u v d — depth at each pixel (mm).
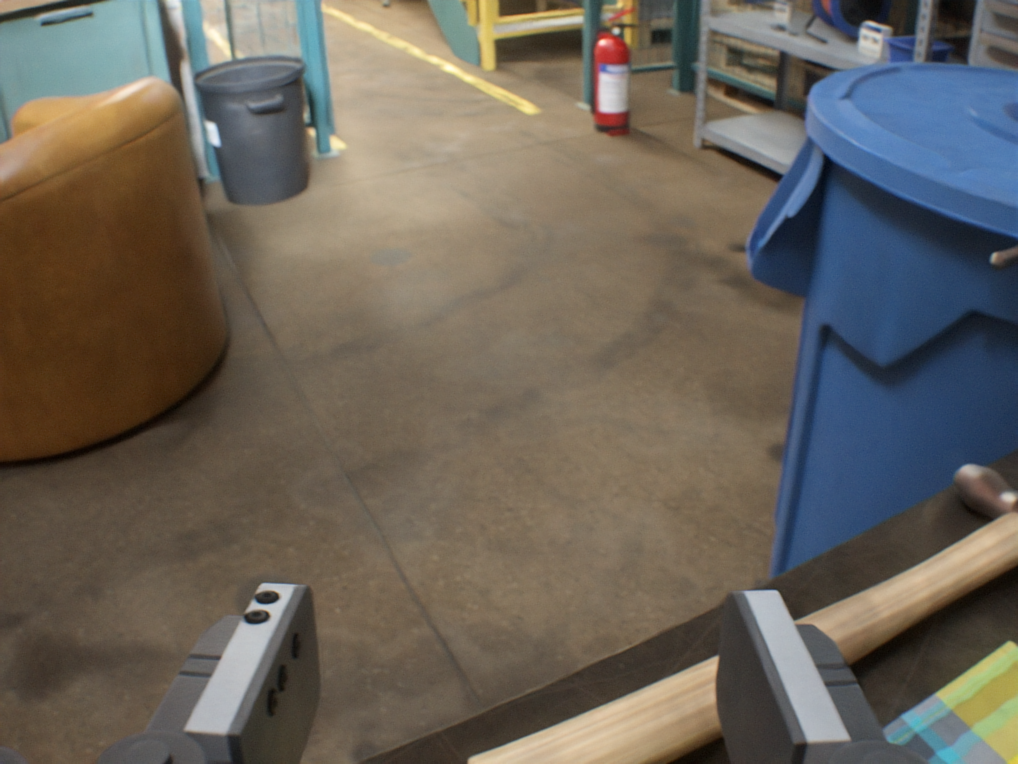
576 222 2879
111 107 1677
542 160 3379
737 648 120
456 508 1743
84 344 1775
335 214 2989
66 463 1874
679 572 1582
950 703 330
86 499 1772
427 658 1432
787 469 1368
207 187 3264
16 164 1546
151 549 1649
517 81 4372
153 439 1946
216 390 2108
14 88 2437
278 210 3039
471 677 1398
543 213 2946
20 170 1550
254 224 2944
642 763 301
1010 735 313
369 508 1747
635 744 301
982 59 2181
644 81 4345
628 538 1660
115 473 1845
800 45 2806
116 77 2576
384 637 1471
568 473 1825
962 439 1028
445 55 4897
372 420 1994
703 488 1773
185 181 1941
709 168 3287
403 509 1743
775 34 2921
